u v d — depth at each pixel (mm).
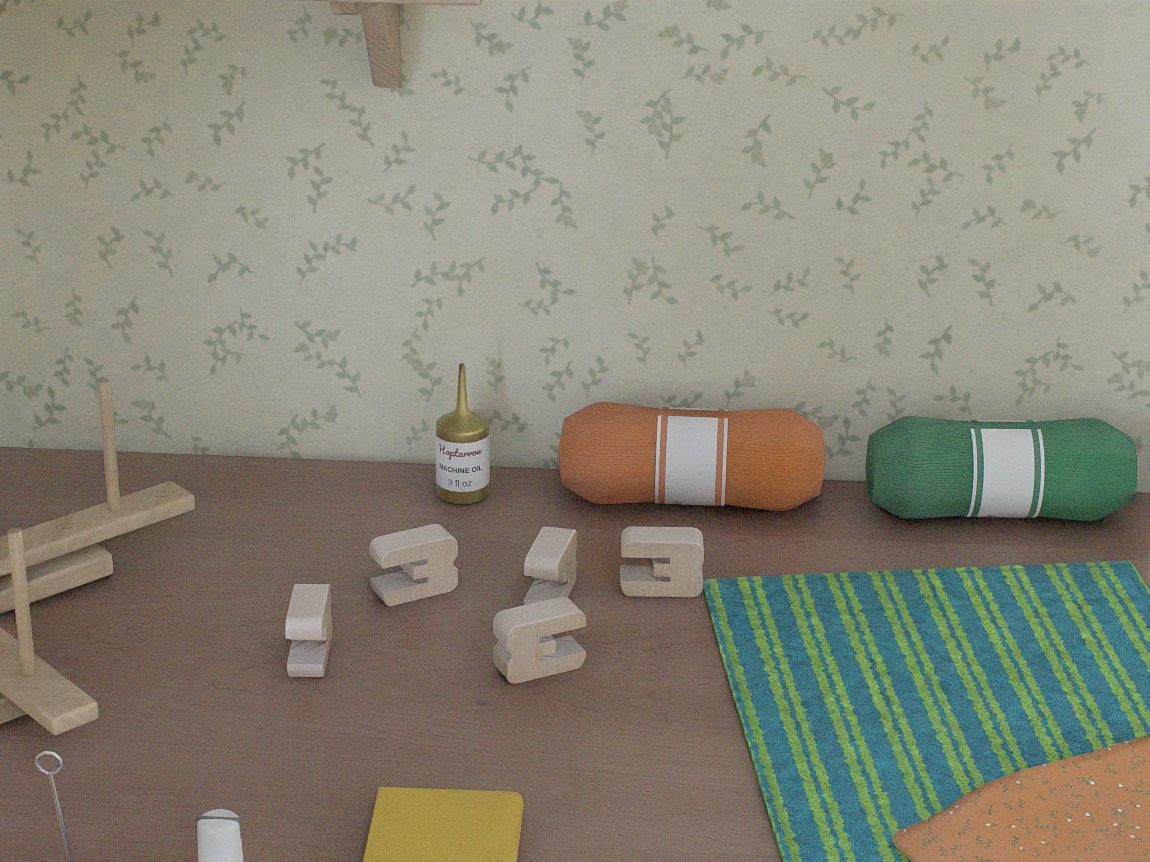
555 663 1655
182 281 1924
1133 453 1850
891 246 1871
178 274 1921
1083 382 1909
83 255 1920
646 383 1935
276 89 1850
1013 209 1852
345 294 1919
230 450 1985
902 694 1634
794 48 1809
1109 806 1485
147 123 1869
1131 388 1909
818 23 1800
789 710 1614
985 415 1927
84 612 1730
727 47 1813
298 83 1847
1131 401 1913
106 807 1509
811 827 1491
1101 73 1802
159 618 1724
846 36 1803
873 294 1889
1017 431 1849
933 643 1697
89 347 1954
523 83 1835
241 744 1576
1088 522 1876
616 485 1860
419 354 1937
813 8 1795
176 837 1480
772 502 1861
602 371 1933
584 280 1900
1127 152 1827
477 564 1802
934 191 1850
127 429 1983
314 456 1982
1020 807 1471
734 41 1810
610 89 1832
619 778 1545
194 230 1904
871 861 1459
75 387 1970
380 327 1929
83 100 1864
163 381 1962
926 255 1873
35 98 1866
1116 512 1892
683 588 1756
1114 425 1923
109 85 1858
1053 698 1632
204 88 1854
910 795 1524
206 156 1877
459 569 1795
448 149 1862
